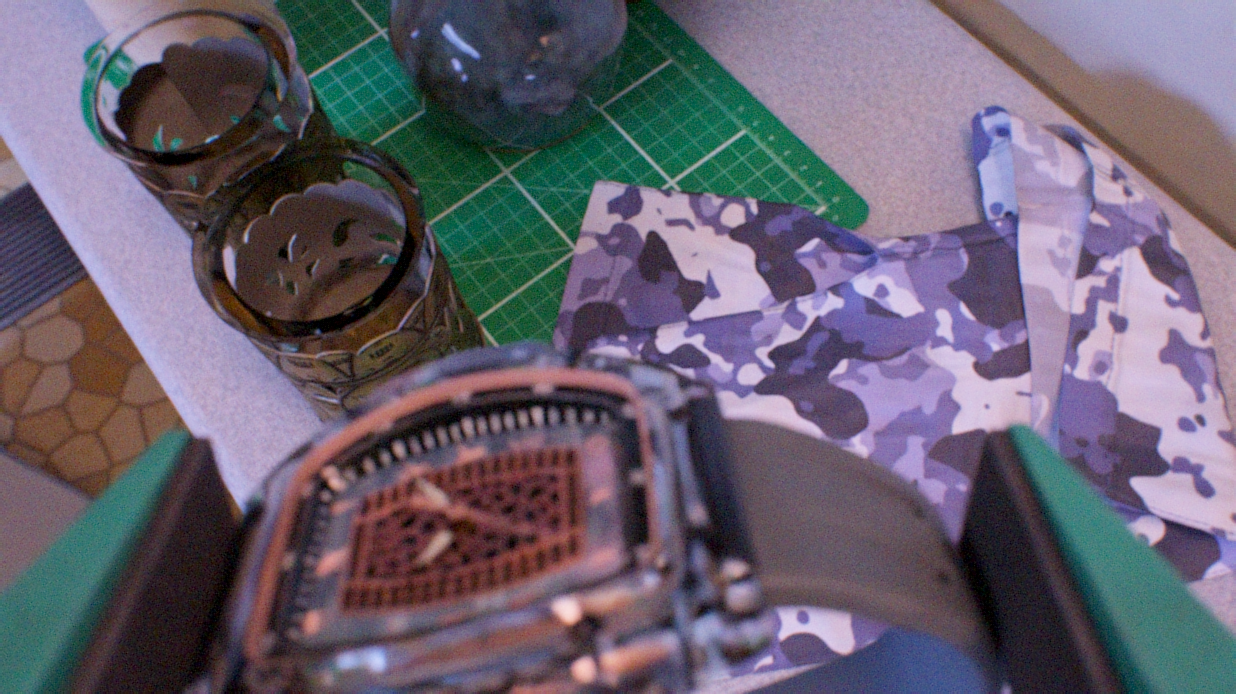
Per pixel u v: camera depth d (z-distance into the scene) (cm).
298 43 48.9
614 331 41.6
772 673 36.5
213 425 41.6
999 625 9.9
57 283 147.8
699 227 43.1
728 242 42.7
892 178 44.2
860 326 40.3
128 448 137.3
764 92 46.4
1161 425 38.1
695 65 46.9
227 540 10.5
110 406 139.9
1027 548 9.2
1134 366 38.9
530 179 45.0
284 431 41.3
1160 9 42.3
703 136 45.4
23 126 48.2
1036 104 45.3
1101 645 8.2
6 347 144.5
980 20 51.4
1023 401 38.9
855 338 40.1
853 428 38.7
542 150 45.6
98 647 8.1
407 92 47.3
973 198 43.6
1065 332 39.2
